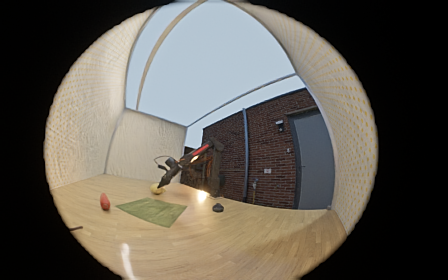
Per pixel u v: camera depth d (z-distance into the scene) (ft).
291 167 4.927
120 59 0.680
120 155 2.599
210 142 2.230
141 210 0.825
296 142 5.252
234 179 8.145
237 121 9.471
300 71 0.897
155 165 3.409
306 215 0.651
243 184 7.360
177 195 1.890
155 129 3.586
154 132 3.548
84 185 0.633
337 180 0.541
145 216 0.721
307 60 0.398
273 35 0.460
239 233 0.628
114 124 2.321
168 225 0.674
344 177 0.383
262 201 5.727
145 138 3.291
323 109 0.801
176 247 0.387
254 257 0.280
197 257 0.313
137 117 3.123
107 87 0.949
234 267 0.214
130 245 0.242
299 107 4.883
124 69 1.108
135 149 2.998
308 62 0.415
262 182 6.205
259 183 6.368
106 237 0.174
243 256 0.311
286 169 5.157
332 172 2.857
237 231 0.667
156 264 0.170
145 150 3.242
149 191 1.760
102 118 1.348
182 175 9.143
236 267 0.212
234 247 0.427
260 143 7.099
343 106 0.260
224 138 10.354
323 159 3.565
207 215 1.052
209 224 0.814
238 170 8.100
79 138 0.646
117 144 2.560
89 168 1.085
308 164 4.358
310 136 4.499
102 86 0.765
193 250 0.384
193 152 2.110
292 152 5.063
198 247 0.425
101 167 1.817
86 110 0.639
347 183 0.291
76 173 0.571
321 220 0.385
